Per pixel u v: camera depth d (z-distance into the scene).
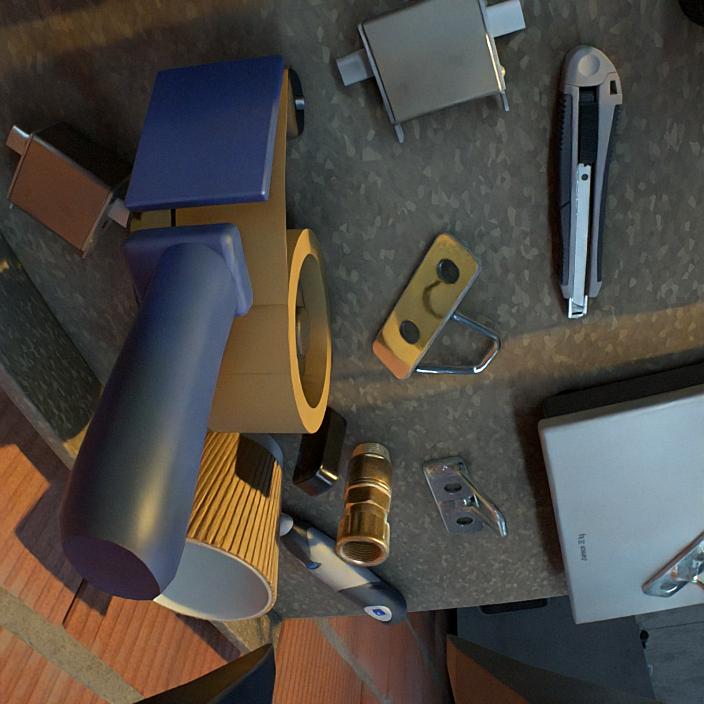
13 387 0.301
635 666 1.412
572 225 0.265
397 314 0.313
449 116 0.251
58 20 0.232
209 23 0.232
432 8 0.198
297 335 0.260
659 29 0.217
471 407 0.360
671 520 0.352
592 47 0.218
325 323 0.309
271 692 0.140
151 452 0.134
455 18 0.199
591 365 0.332
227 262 0.184
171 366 0.151
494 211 0.278
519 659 1.539
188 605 0.351
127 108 0.258
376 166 0.269
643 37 0.219
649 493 0.336
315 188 0.278
